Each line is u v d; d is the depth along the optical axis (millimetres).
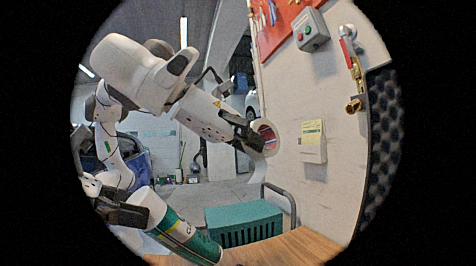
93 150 1180
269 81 773
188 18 2314
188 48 195
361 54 285
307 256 284
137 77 189
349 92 341
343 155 365
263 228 507
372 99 217
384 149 182
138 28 2248
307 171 514
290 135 620
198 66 4301
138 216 137
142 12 1881
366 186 186
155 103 208
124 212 126
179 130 4791
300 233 405
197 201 2690
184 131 4870
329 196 401
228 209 612
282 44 629
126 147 2086
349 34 297
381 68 184
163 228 163
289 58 592
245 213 564
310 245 329
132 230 479
